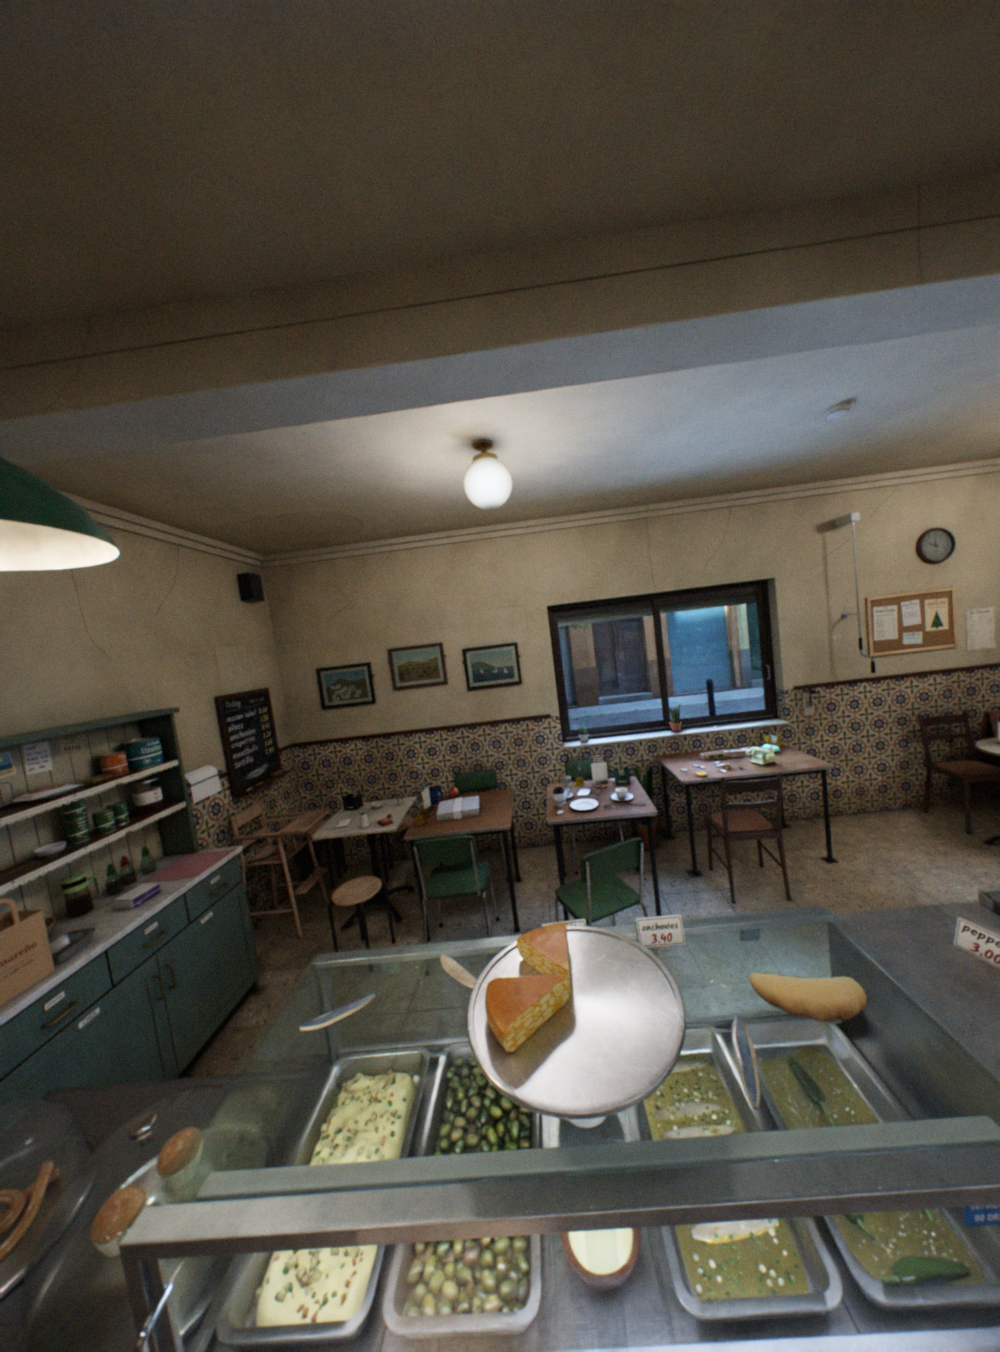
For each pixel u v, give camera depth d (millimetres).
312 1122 673
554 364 1258
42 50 688
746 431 2437
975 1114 518
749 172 1011
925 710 3762
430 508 3089
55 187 874
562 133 887
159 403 1219
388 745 3936
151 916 1949
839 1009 532
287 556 3772
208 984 2204
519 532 3724
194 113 787
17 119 766
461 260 1140
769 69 824
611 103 847
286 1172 461
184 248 1029
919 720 3667
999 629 3691
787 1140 436
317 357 1170
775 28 767
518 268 1137
